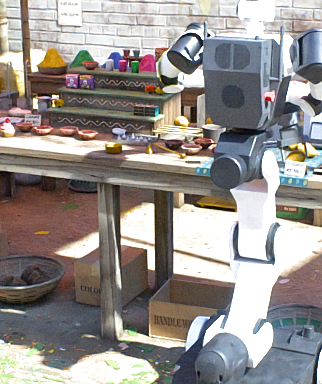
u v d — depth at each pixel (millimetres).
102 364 3858
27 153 3935
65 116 4287
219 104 3107
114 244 3939
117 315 4045
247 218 3394
